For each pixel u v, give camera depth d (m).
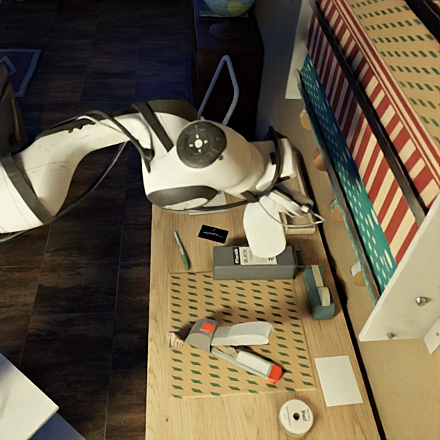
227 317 1.214
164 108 0.695
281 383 1.102
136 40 4.050
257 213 0.939
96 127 0.697
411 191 0.689
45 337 2.104
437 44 0.619
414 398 0.916
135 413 1.903
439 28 0.605
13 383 1.191
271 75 2.207
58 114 3.249
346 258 1.272
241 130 2.711
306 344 1.176
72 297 2.255
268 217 0.941
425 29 0.648
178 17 4.412
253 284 1.290
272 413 1.053
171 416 1.034
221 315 1.217
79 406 1.907
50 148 0.674
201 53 2.329
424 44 0.651
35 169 0.656
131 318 2.198
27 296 2.242
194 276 1.295
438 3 0.633
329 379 1.116
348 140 0.949
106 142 0.728
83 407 1.905
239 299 1.254
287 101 1.902
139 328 2.166
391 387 1.016
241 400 1.068
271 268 1.261
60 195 0.690
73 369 2.011
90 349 2.079
